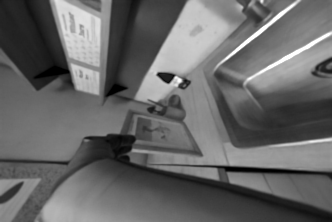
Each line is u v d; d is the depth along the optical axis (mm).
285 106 323
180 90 656
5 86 584
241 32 382
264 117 342
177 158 410
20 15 381
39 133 526
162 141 302
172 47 500
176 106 582
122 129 275
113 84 727
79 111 675
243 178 279
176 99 573
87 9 282
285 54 365
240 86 463
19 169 420
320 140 148
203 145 326
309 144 157
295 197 325
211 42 473
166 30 438
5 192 375
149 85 748
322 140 147
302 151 160
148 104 982
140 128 316
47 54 551
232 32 435
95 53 394
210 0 354
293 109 305
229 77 455
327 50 295
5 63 641
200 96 446
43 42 503
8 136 475
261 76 423
